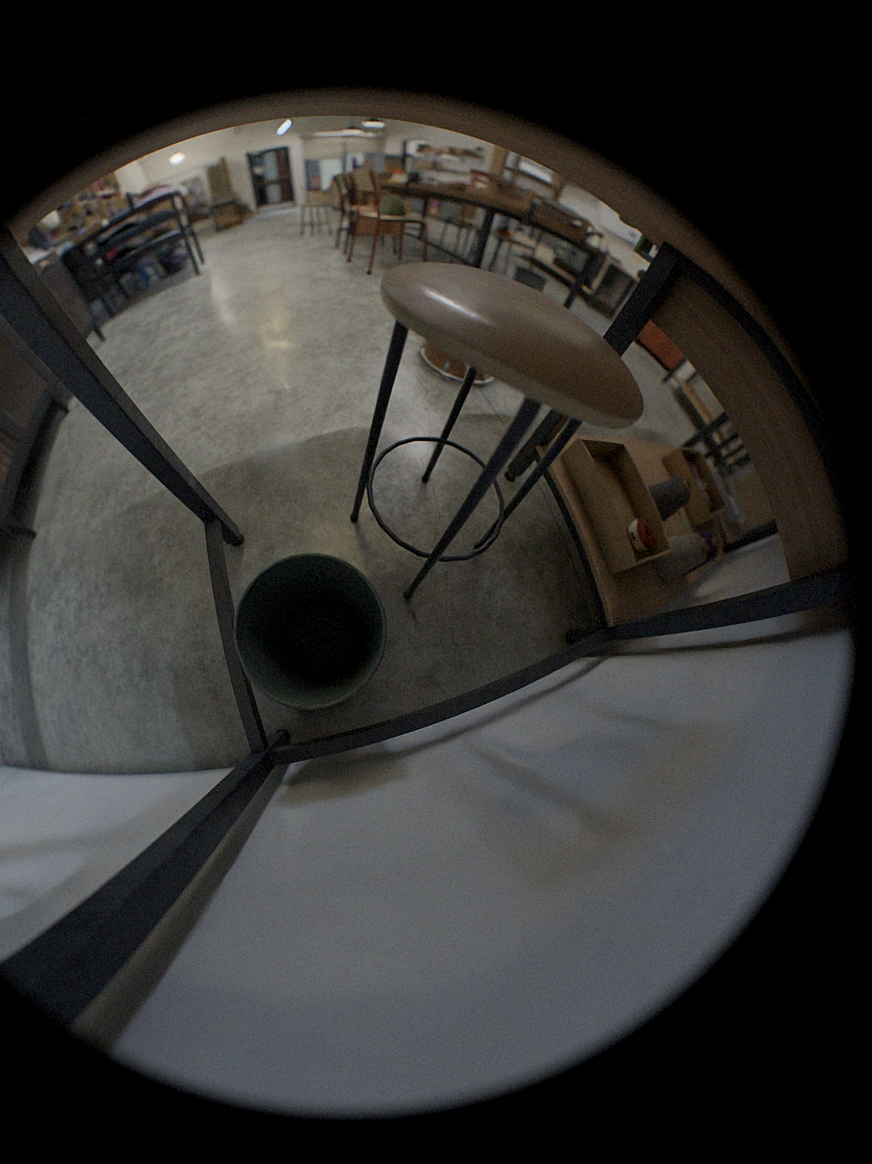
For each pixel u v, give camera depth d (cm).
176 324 101.7
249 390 85.1
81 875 14.6
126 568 73.9
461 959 7.7
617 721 26.9
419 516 75.1
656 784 12.7
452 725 56.7
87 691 67.2
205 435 81.6
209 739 65.5
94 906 6.6
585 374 13.4
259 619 51.4
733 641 18.4
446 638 69.5
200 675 68.4
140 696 67.3
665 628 34.0
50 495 81.4
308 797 40.8
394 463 78.1
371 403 82.6
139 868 12.8
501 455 22.9
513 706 53.2
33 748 62.0
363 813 32.3
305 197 223.1
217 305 103.6
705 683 18.2
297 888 19.0
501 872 14.7
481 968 6.3
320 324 93.4
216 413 83.4
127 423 26.0
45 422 94.1
